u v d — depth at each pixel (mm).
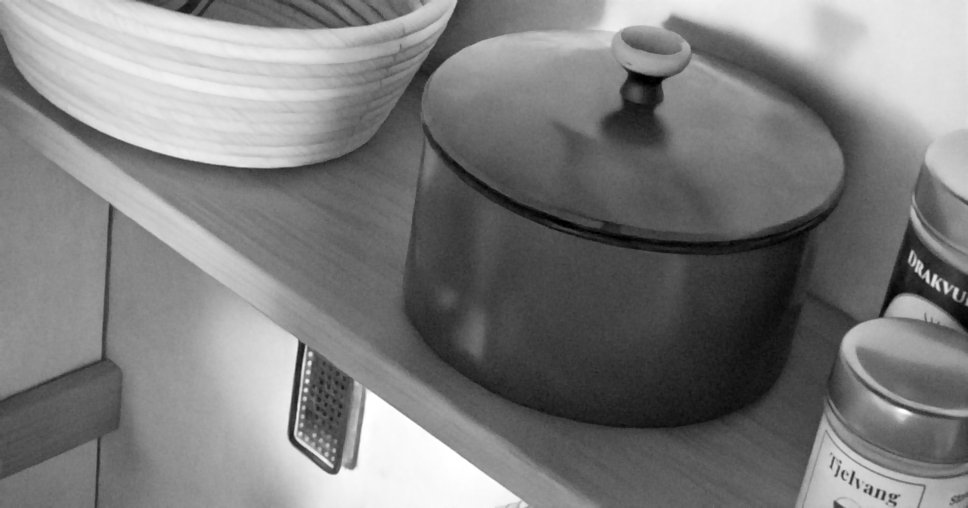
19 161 1128
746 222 688
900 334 636
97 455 1309
